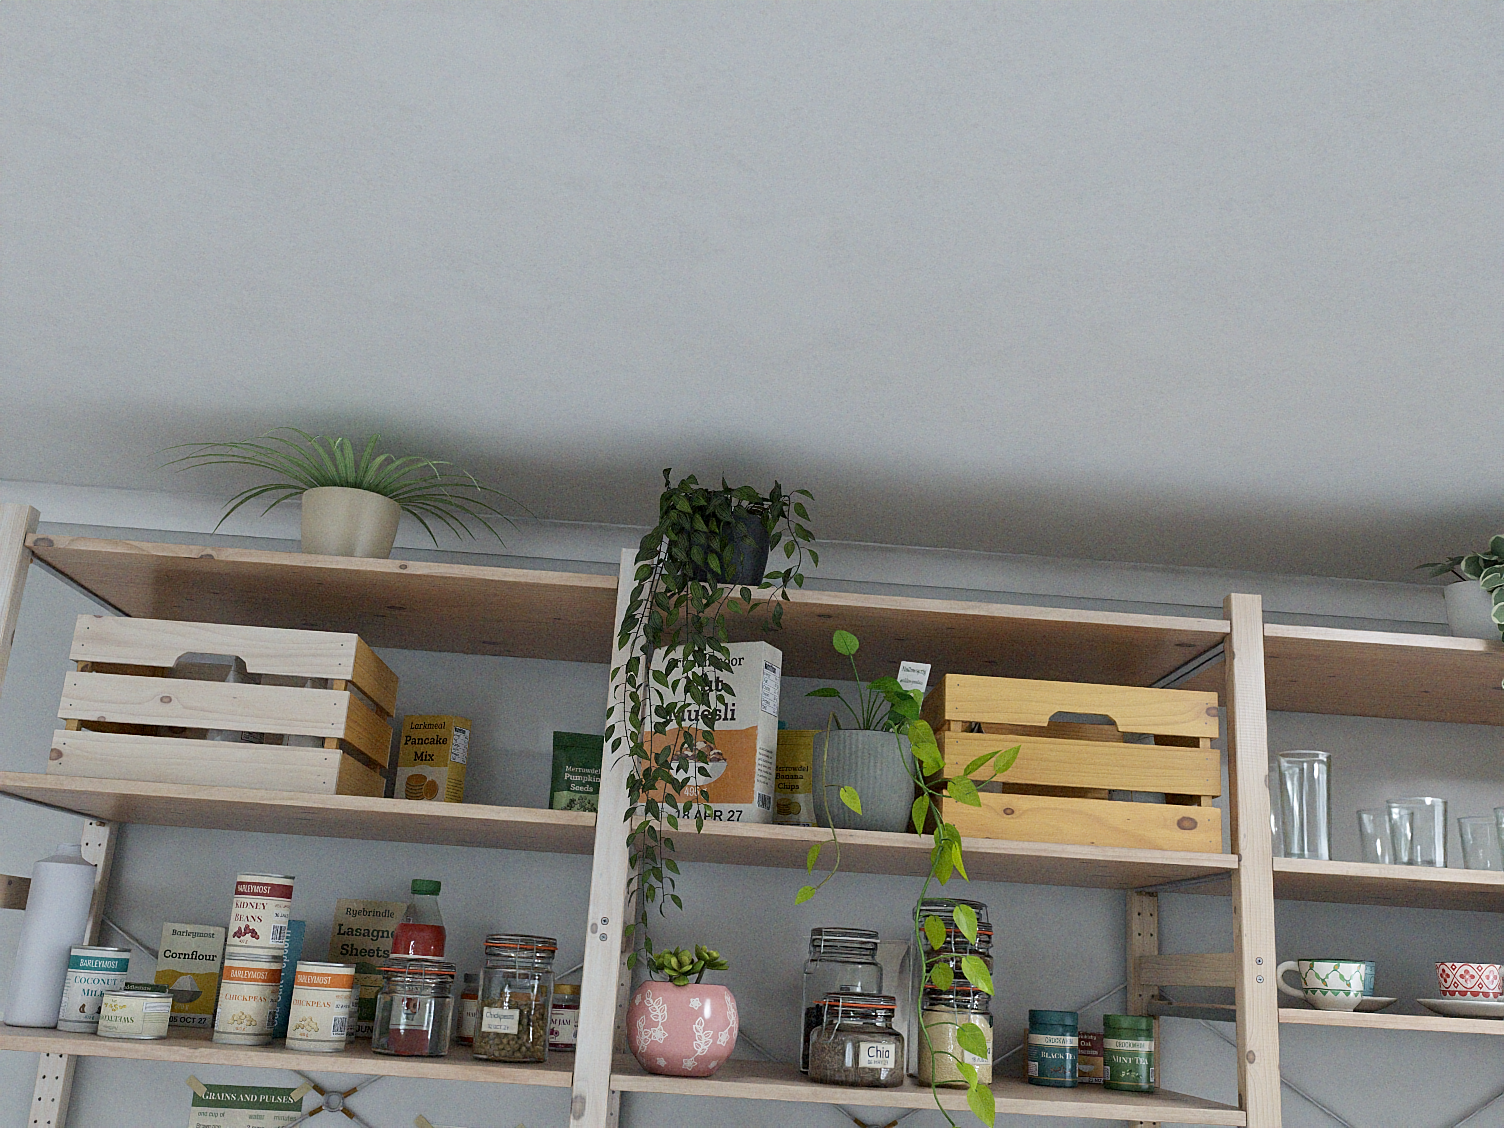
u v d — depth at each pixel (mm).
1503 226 1336
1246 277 1463
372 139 1314
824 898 2306
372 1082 2189
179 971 2123
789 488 2182
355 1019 1997
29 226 1514
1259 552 2344
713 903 2294
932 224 1400
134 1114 2157
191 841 2277
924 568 2461
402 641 2311
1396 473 1965
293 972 2027
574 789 2232
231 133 1317
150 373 1891
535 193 1389
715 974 2263
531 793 2328
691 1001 1771
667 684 1820
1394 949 2331
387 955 2157
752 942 2280
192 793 1799
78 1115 2153
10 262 1599
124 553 1886
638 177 1350
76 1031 1827
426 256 1528
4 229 1524
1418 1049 2288
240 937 1849
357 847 2289
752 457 2061
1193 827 1879
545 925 2270
